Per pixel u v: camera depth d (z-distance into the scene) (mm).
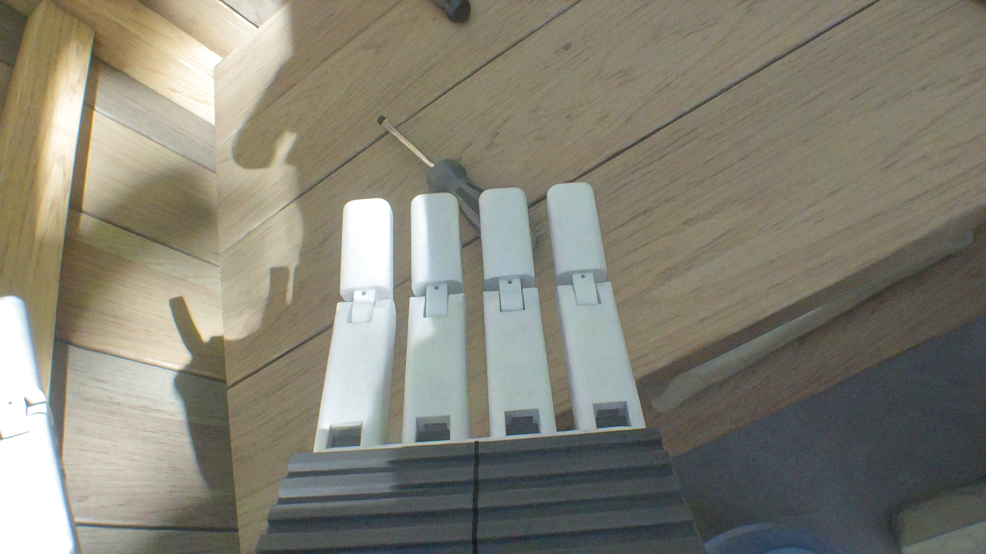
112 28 672
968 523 612
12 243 470
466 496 111
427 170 514
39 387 138
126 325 569
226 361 567
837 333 949
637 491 108
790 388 959
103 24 664
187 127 780
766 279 348
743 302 351
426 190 507
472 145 498
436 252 178
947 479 947
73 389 495
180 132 764
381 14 625
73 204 580
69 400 487
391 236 187
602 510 107
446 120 523
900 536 657
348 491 115
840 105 357
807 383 948
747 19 408
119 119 684
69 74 602
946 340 1013
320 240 554
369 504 110
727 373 976
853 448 1036
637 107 430
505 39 519
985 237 879
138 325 581
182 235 686
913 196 321
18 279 461
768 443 1110
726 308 355
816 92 368
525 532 102
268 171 632
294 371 517
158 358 583
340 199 559
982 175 305
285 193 604
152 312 602
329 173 581
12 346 140
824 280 332
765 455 1106
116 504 478
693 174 392
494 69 514
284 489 115
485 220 183
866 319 933
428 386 151
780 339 935
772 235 354
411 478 116
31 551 108
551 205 185
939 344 1017
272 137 650
